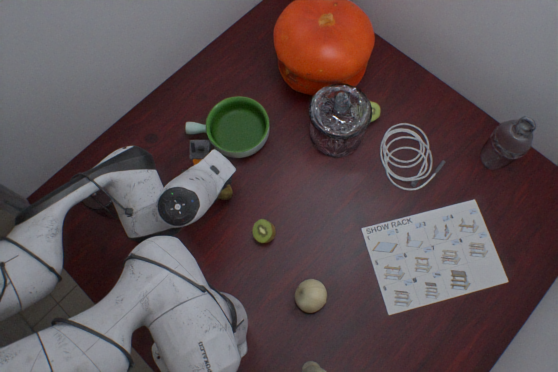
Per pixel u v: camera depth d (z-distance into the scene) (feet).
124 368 1.955
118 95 3.686
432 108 3.871
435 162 3.694
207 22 3.924
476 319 3.253
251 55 4.103
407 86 3.954
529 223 3.495
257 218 3.561
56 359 1.780
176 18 3.589
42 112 3.184
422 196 3.594
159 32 3.551
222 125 3.825
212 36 4.118
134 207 2.614
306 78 3.469
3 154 3.164
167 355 2.066
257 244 3.488
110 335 1.906
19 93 2.922
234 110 3.859
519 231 3.475
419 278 3.365
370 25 3.526
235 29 4.211
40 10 2.635
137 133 3.849
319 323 3.272
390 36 4.041
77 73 3.191
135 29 3.332
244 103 3.787
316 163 3.714
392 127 3.799
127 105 3.862
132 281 2.100
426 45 3.785
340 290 3.351
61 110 3.313
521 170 3.653
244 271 3.417
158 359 3.209
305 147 3.767
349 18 3.434
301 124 3.843
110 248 3.502
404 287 3.345
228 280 3.396
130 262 2.203
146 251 2.206
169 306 2.092
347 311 3.297
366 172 3.676
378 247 3.455
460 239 3.461
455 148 3.734
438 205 3.564
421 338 3.217
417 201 3.580
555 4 2.677
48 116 3.254
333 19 3.432
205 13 3.820
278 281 3.385
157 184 2.705
